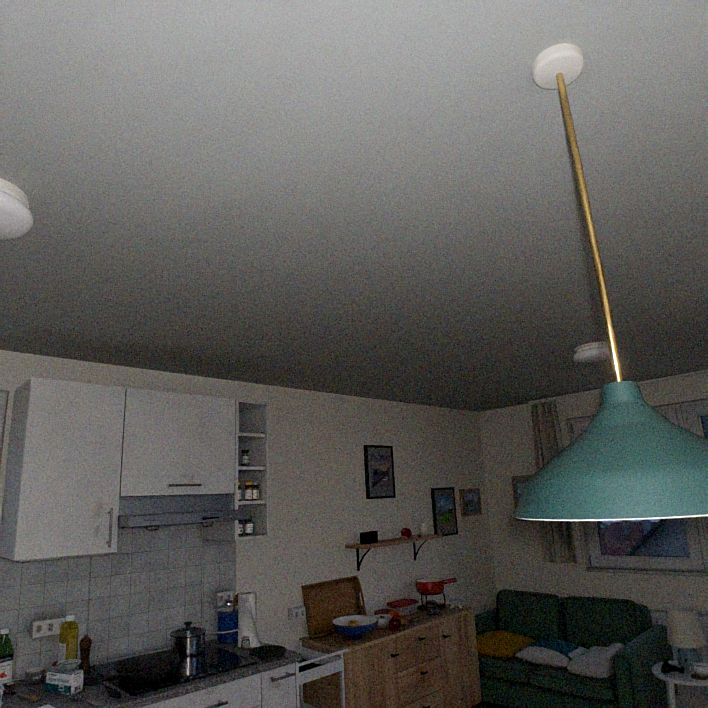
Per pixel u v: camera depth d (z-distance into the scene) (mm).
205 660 2409
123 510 2336
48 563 2359
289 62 888
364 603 3482
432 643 3393
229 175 1200
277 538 3250
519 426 4788
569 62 880
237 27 813
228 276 1749
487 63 908
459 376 3471
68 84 903
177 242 1500
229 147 1102
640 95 993
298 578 3289
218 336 2385
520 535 4618
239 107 988
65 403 2249
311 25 817
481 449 5022
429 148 1138
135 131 1035
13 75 872
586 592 4124
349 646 2955
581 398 4402
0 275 1643
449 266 1752
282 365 2963
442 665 3412
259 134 1067
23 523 2037
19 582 2262
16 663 2180
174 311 2045
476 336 2575
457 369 3265
